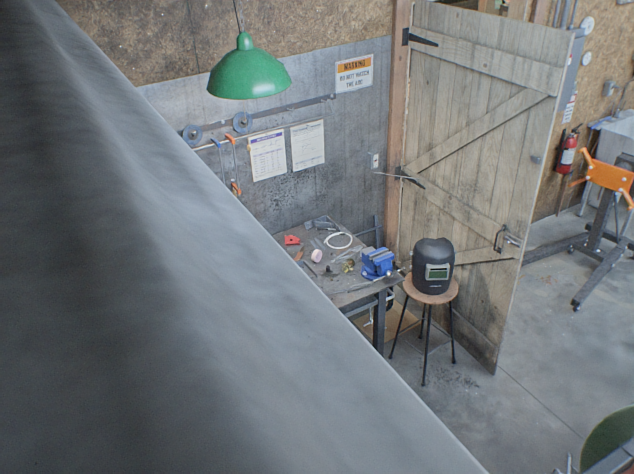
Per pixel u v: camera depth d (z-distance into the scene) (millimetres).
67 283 115
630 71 4245
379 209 3590
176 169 242
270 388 106
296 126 2929
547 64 2194
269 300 159
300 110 2899
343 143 3158
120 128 262
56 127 199
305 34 2695
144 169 213
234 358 106
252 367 109
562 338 3476
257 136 2839
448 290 2967
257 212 3095
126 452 79
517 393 3128
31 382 90
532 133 2391
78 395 88
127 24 2265
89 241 130
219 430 84
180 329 105
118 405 86
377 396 133
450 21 2652
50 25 493
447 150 2949
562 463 2743
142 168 211
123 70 2348
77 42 475
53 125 201
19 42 325
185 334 104
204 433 83
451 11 2625
